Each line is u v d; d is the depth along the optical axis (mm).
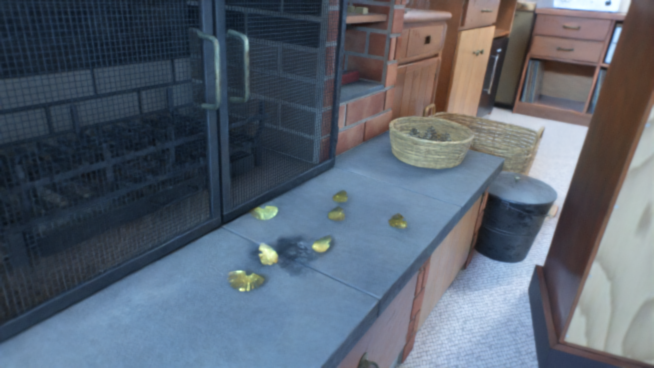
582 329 1048
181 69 1371
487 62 2878
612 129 998
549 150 2759
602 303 1009
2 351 591
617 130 965
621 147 922
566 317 1055
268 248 855
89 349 602
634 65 945
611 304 1003
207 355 605
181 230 824
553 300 1190
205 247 840
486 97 3116
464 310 1334
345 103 1276
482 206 1436
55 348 601
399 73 1881
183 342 623
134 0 1186
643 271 954
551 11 3157
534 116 3480
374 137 1508
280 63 1210
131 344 614
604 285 992
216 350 614
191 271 770
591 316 1029
